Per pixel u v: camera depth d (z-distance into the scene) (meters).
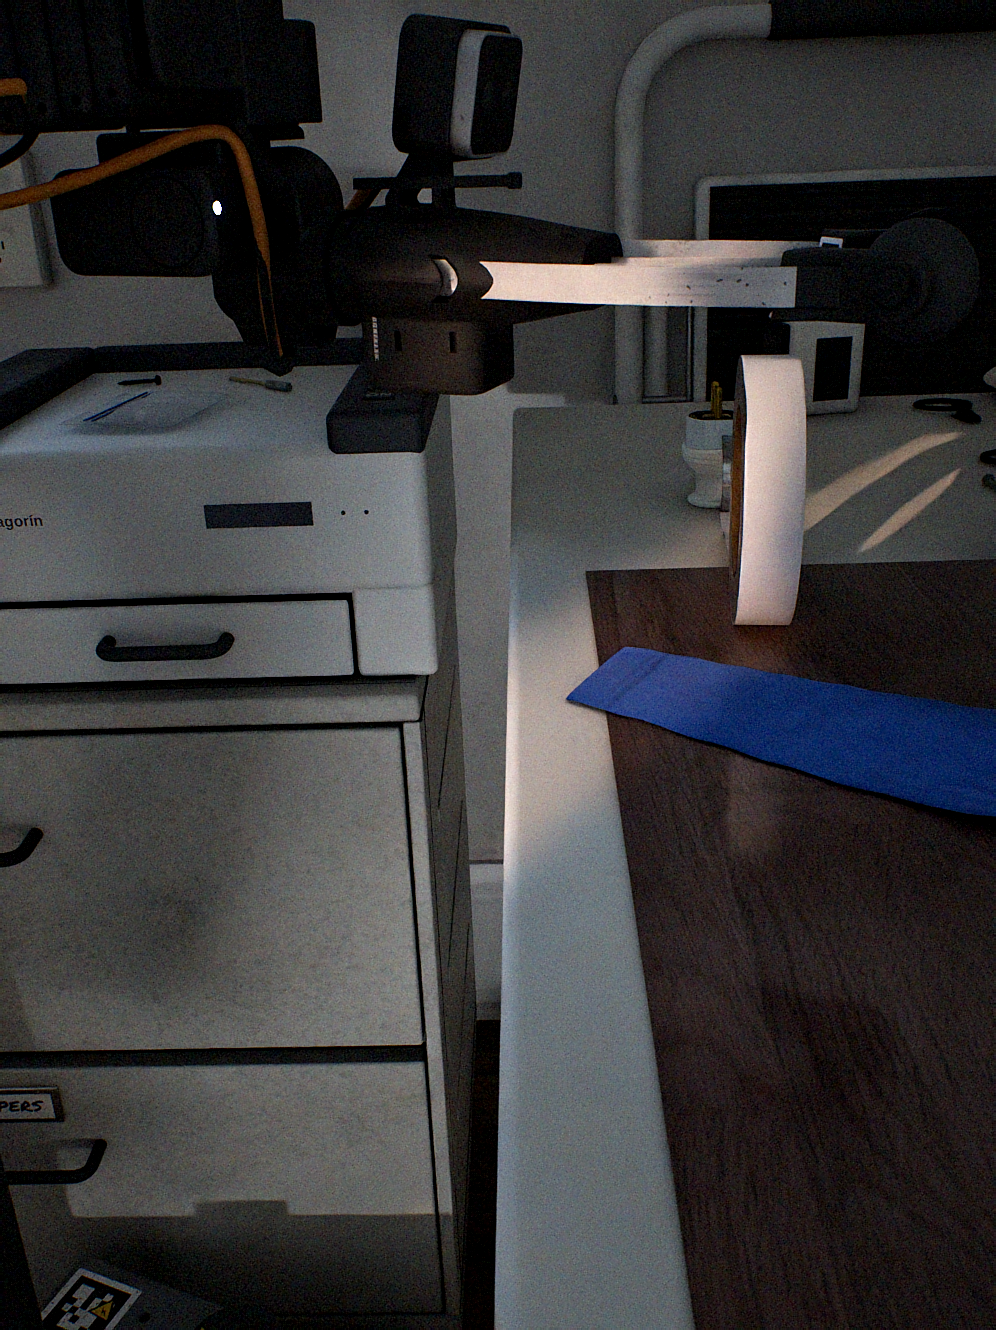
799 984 0.361
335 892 0.904
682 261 0.475
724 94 1.115
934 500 0.796
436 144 0.462
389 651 0.856
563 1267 0.277
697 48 1.101
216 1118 0.990
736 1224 0.284
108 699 0.854
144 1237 1.042
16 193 0.449
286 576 0.836
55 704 0.851
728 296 0.424
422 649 0.855
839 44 1.098
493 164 1.142
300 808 0.877
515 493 0.849
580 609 0.643
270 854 0.893
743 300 0.423
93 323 1.204
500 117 0.477
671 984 0.363
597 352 1.206
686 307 1.153
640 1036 0.345
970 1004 0.350
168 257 0.464
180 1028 0.956
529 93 1.118
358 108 1.125
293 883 0.902
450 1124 1.026
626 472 0.884
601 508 0.806
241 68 0.447
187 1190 1.021
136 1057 0.983
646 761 0.488
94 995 0.945
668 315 1.192
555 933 0.390
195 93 0.443
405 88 0.457
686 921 0.391
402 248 0.478
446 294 0.479
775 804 0.454
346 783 0.869
